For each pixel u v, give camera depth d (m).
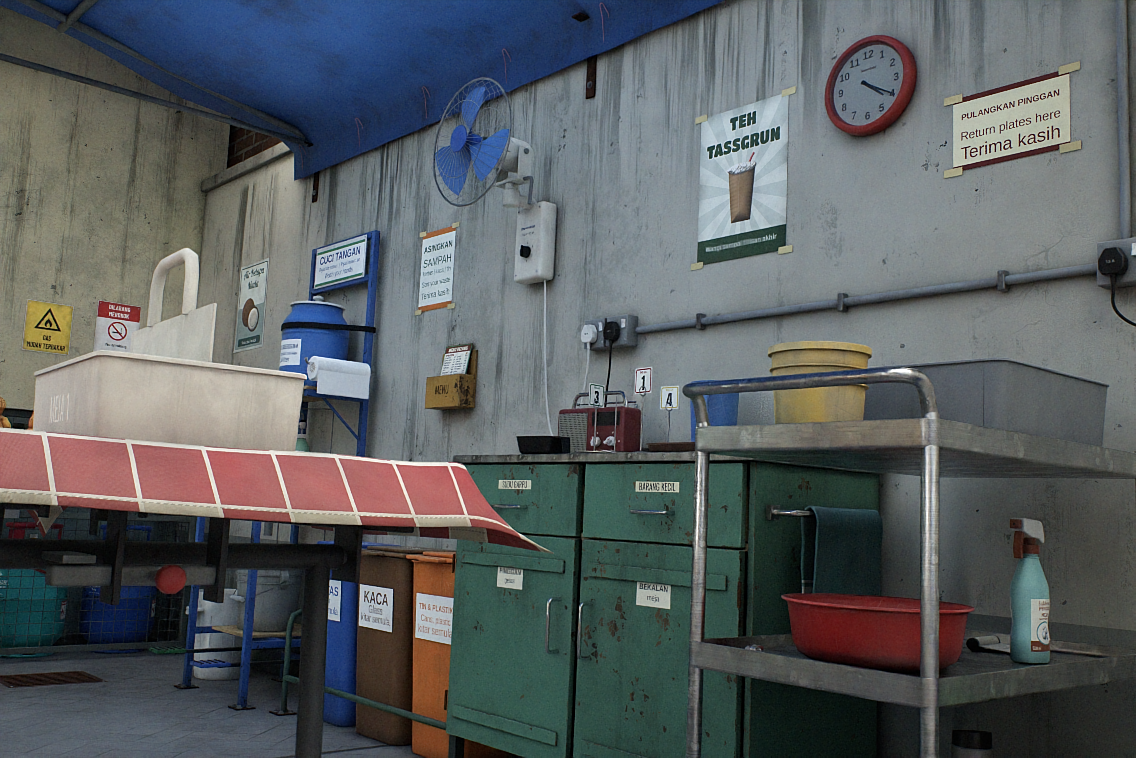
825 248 2.676
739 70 2.961
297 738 0.956
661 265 3.098
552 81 3.582
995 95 2.381
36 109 5.179
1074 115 2.243
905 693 1.474
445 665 3.105
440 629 3.131
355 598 3.556
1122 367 2.112
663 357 3.049
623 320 3.117
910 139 2.531
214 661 3.750
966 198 2.405
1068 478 2.165
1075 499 2.150
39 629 4.672
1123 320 2.121
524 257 3.465
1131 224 2.131
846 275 2.620
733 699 2.129
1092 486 2.128
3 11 5.111
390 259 4.222
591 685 2.430
